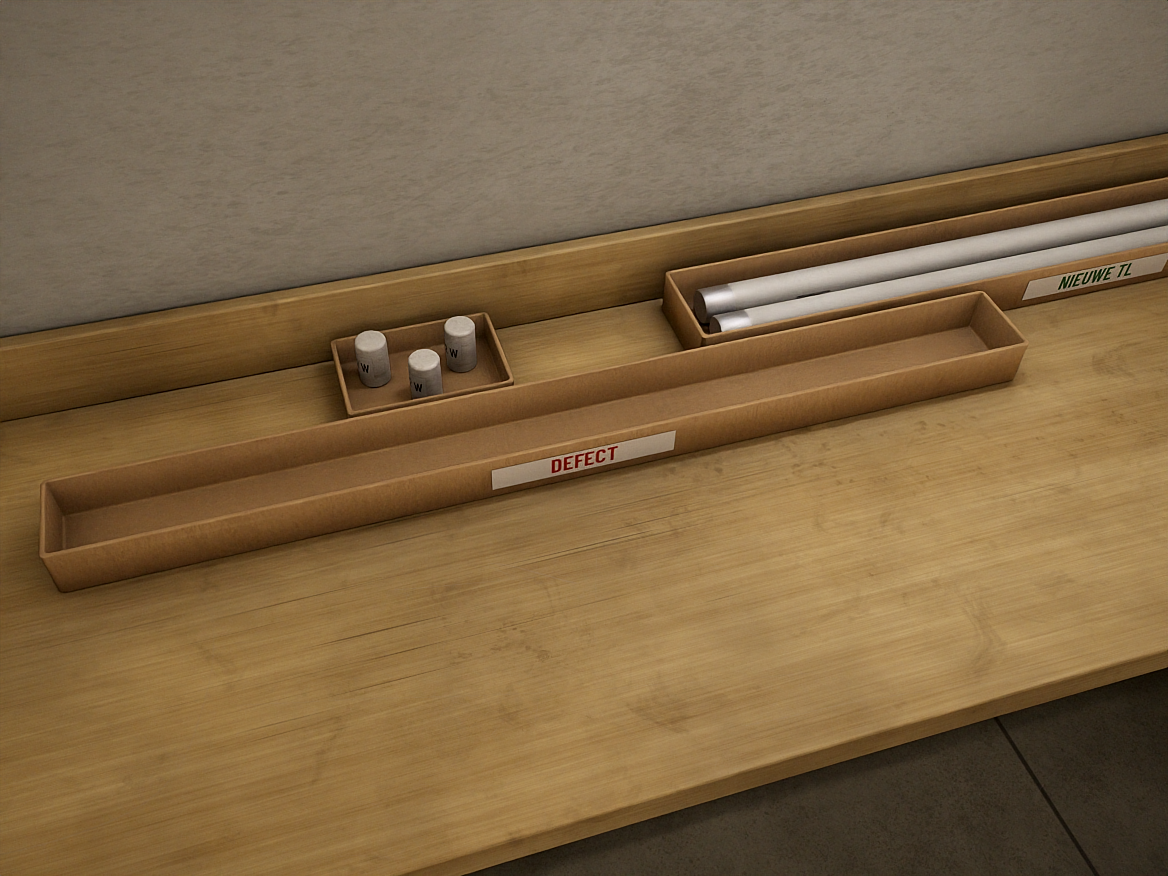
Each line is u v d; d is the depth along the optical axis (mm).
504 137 711
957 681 615
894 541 680
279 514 649
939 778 1546
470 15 647
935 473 719
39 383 720
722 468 718
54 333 704
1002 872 1459
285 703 597
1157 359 797
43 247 669
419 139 693
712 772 575
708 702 602
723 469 718
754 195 808
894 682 613
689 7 686
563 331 806
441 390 746
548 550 670
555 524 684
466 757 578
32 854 540
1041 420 754
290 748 579
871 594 653
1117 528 691
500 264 764
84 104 616
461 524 683
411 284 753
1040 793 1534
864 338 787
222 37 613
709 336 753
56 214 657
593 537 678
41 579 649
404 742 583
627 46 692
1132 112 866
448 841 547
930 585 658
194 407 746
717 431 718
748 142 773
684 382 762
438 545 671
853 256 844
